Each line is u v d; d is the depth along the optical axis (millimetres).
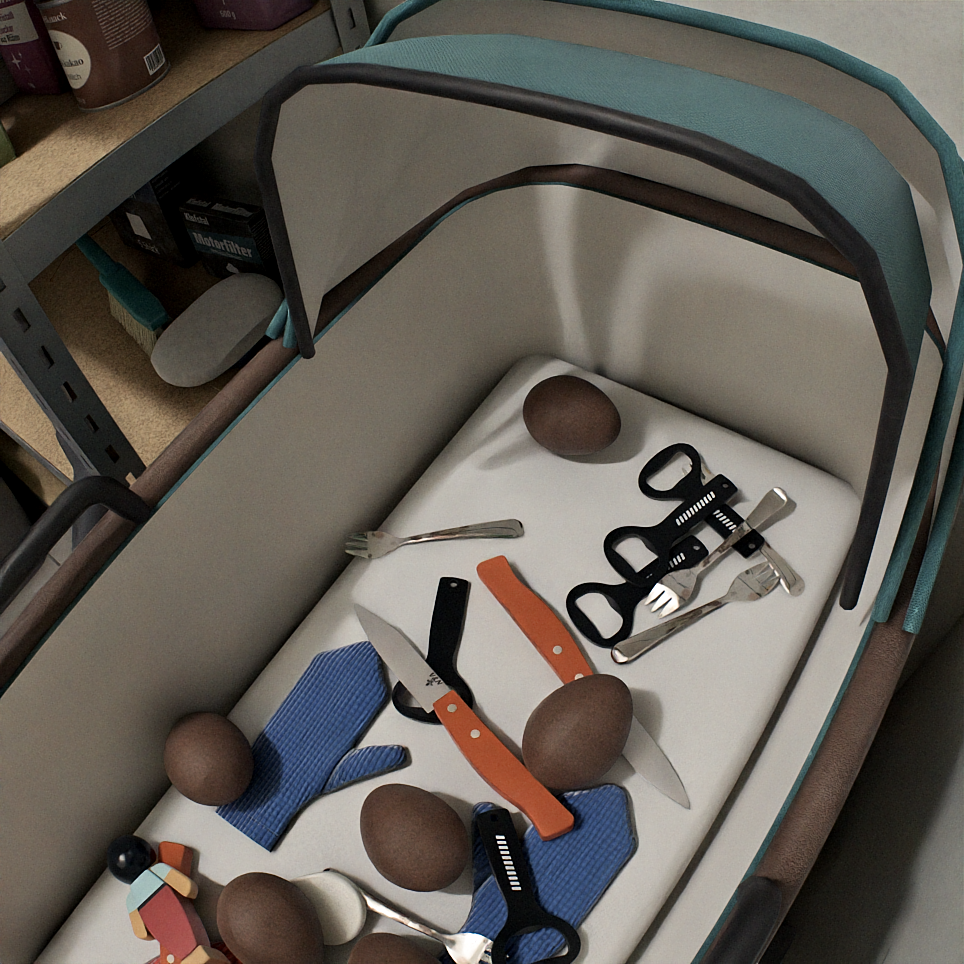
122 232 1034
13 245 452
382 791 449
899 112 284
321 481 556
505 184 573
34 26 521
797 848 282
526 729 465
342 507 588
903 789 646
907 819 574
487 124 518
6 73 597
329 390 528
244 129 888
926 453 298
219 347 821
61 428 570
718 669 511
